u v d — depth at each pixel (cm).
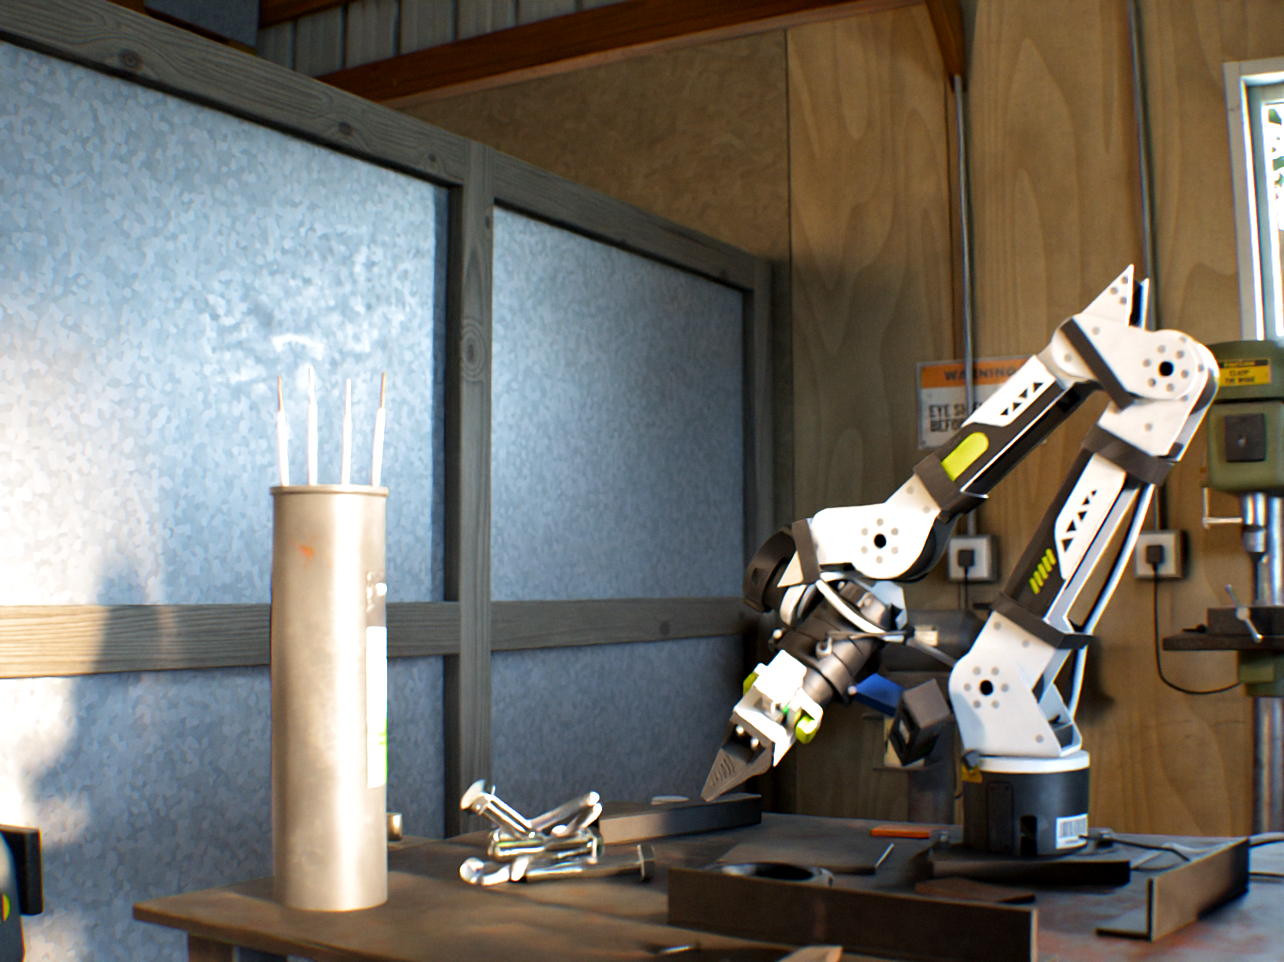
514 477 275.0
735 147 371.9
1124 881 99.8
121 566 195.1
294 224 227.1
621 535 306.4
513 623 266.4
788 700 108.8
